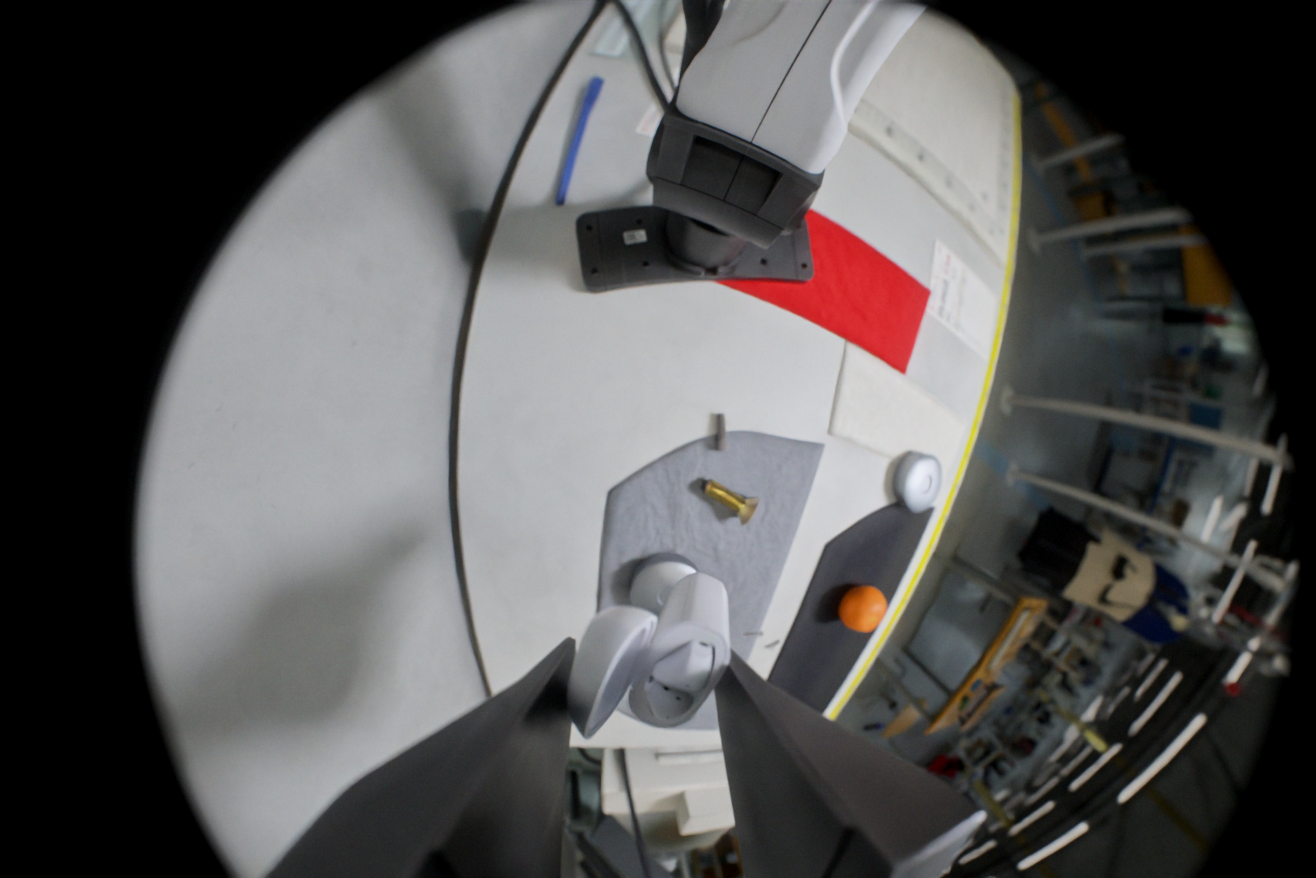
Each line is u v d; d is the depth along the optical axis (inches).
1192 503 97.73
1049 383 55.85
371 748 4.48
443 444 7.96
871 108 4.12
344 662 4.10
